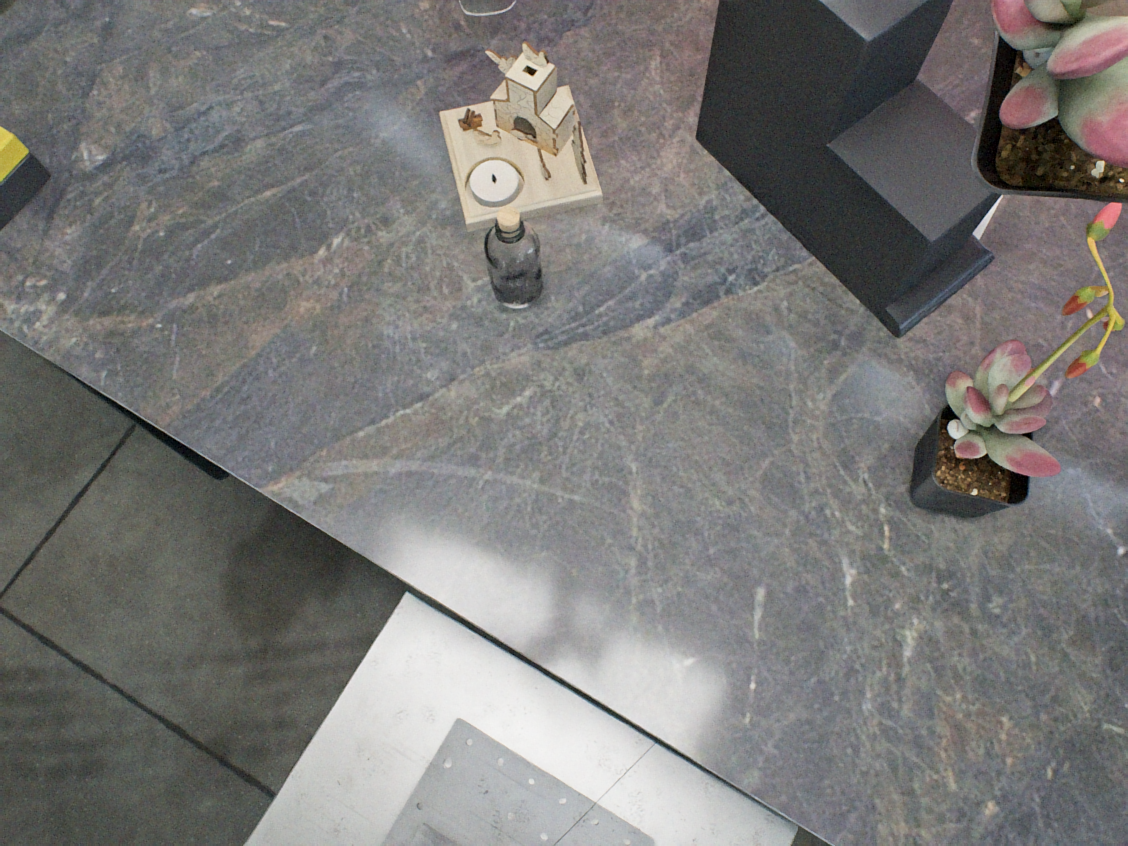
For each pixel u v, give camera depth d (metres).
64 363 0.661
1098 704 0.580
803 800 0.560
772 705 0.580
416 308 0.677
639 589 0.605
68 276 0.686
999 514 0.624
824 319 0.675
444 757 0.847
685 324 0.673
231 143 0.728
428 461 0.636
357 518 0.621
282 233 0.699
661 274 0.688
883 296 0.649
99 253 0.693
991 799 0.561
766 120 0.631
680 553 0.614
